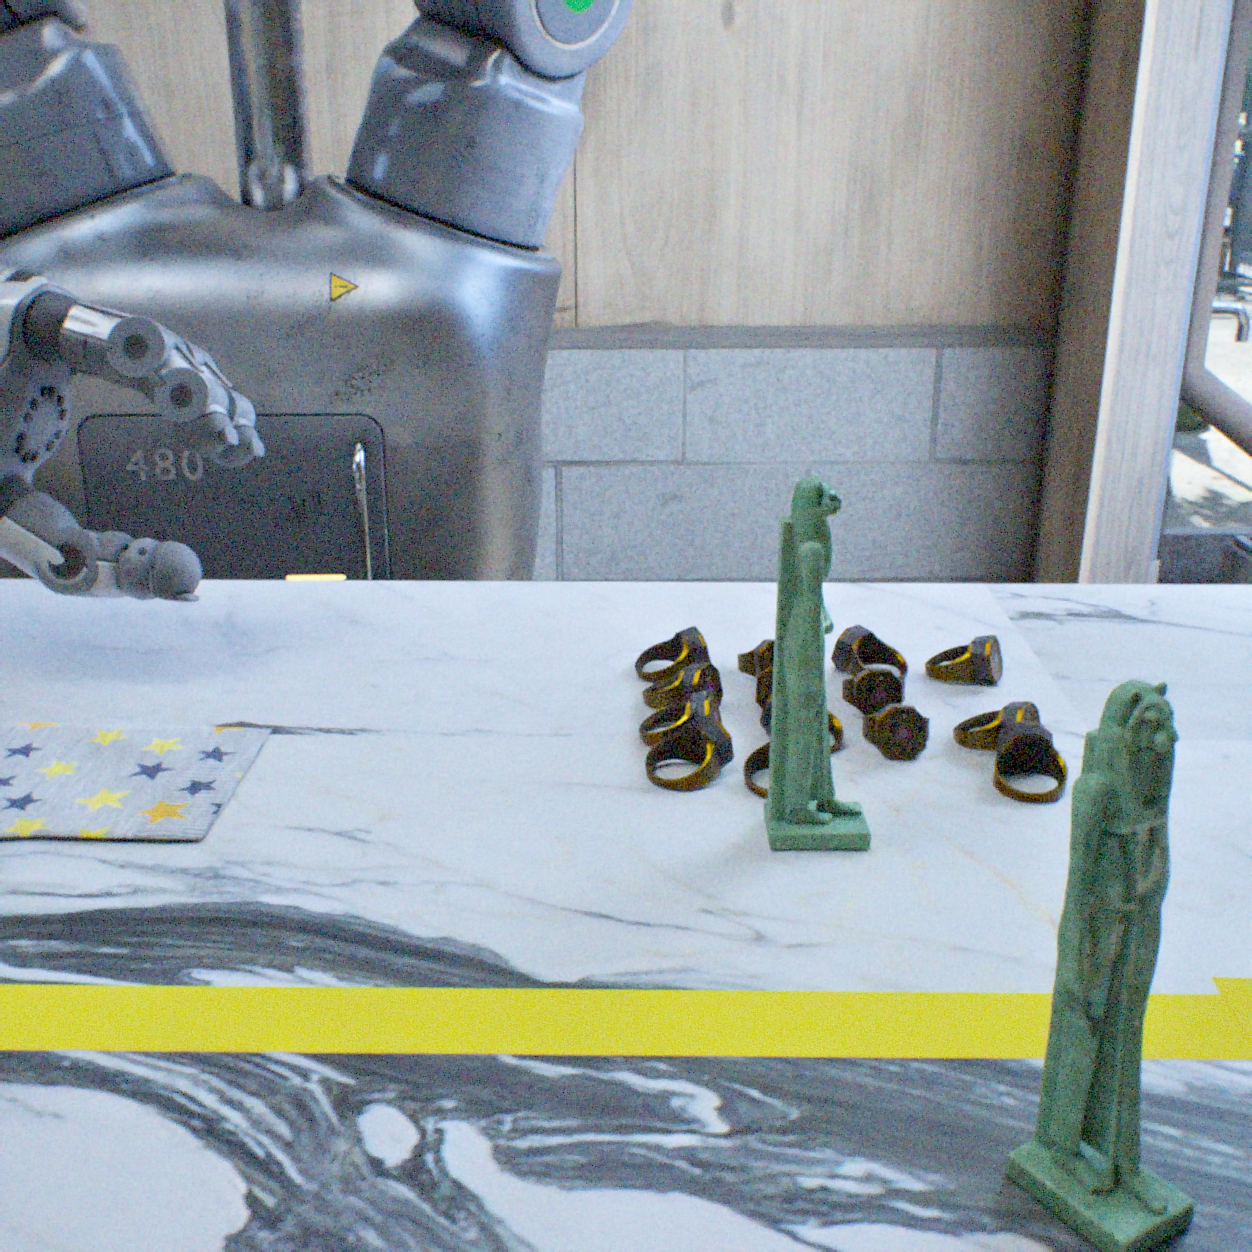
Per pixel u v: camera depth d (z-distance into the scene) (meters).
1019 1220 0.296
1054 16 2.090
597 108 2.114
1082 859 0.271
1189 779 0.489
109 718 0.536
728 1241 0.291
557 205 2.160
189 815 0.458
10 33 0.891
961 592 0.674
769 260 2.198
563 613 0.646
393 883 0.423
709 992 0.372
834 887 0.422
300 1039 0.353
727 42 2.088
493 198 0.905
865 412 2.284
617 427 2.280
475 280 0.882
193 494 0.878
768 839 0.445
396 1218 0.297
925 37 2.095
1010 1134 0.321
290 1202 0.301
